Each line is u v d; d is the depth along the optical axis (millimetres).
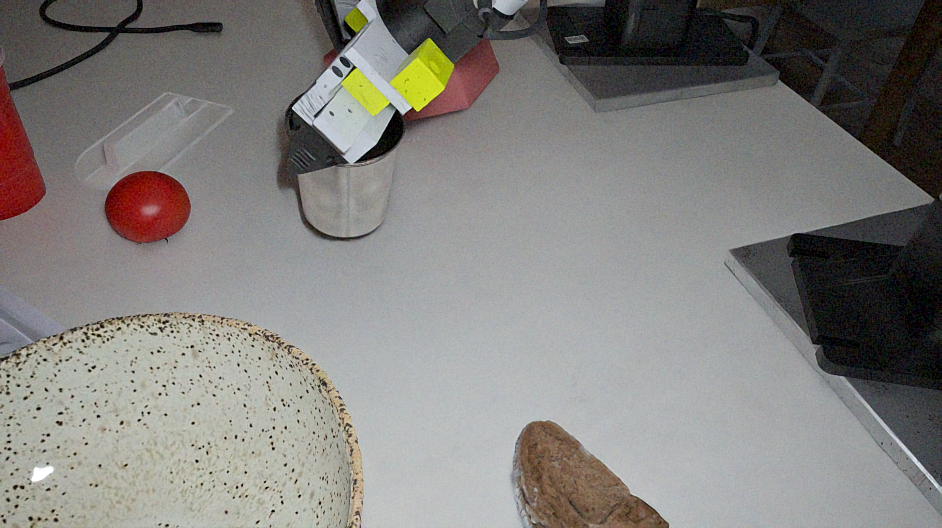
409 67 315
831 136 650
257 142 608
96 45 717
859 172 608
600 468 370
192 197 548
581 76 687
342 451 305
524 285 489
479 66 576
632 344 452
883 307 450
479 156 605
